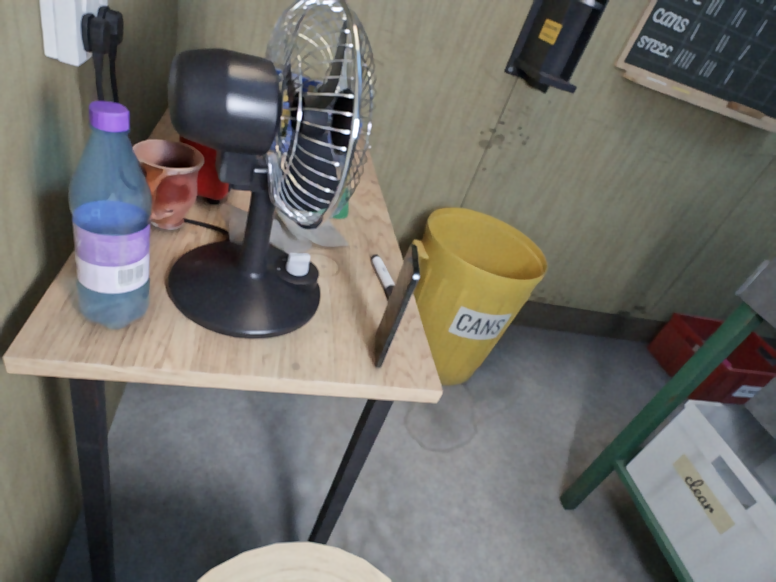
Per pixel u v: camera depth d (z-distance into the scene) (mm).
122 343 537
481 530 1306
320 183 550
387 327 615
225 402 1376
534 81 1434
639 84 1500
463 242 1805
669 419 1983
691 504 1092
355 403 1525
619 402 1969
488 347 1639
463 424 1598
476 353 1632
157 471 1159
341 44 445
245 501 1168
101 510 739
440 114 1535
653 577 1357
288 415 1408
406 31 1368
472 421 1622
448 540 1252
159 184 661
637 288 2209
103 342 530
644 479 1219
